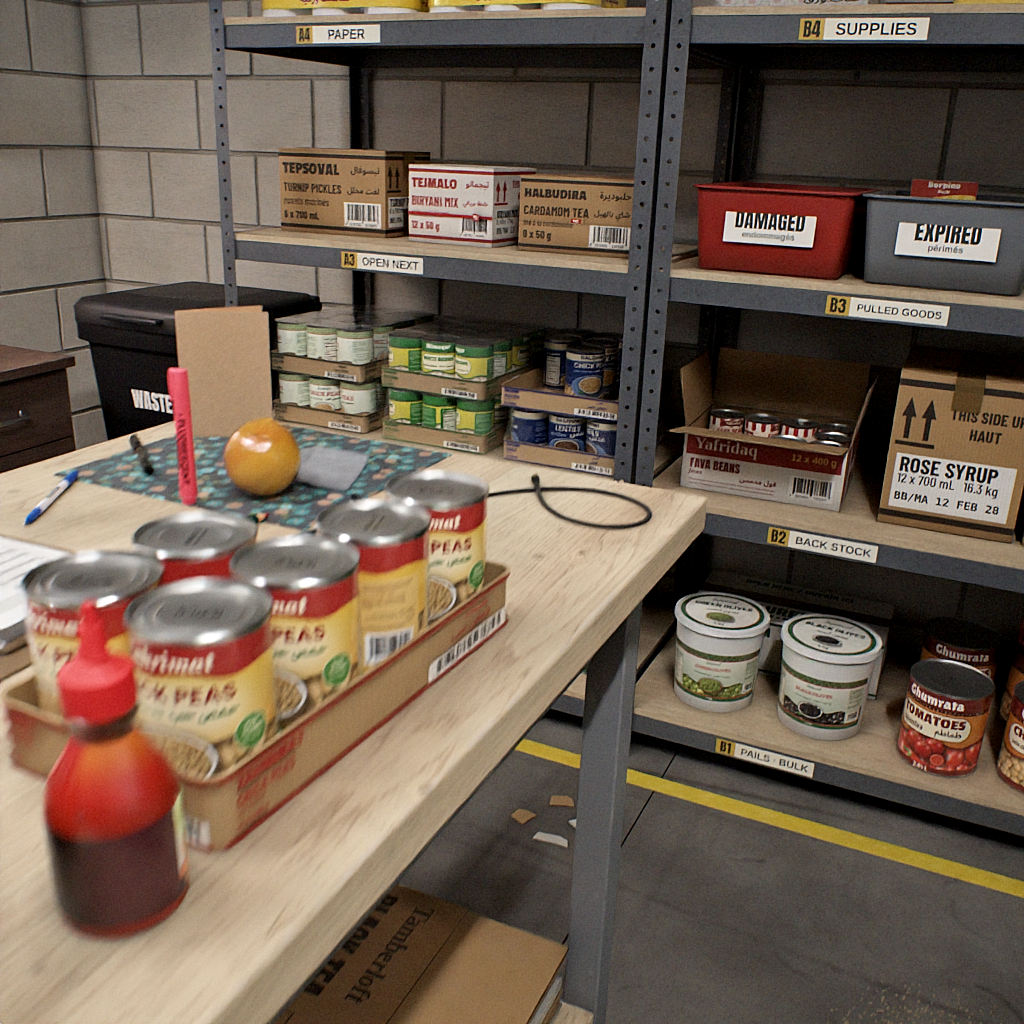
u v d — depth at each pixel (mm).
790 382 2168
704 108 2281
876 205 1713
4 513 956
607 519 998
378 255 2114
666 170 1804
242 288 2659
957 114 2069
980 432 1788
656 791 2089
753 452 1989
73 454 1138
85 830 432
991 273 1671
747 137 2244
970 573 1787
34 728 556
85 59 2990
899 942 1703
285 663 573
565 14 1804
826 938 1707
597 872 1173
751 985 1605
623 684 1084
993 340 2166
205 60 2810
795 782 2135
